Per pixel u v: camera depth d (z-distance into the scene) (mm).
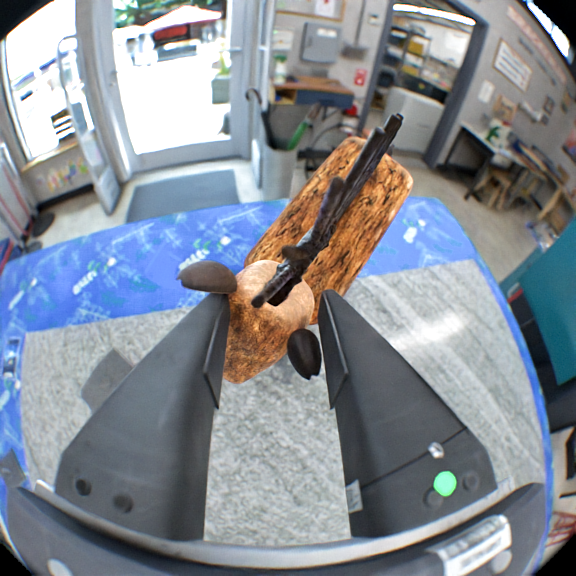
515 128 1902
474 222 2074
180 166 2018
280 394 318
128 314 354
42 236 1498
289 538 210
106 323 340
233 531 210
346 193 79
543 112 1494
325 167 168
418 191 2177
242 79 1492
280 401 313
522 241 2116
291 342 92
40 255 393
